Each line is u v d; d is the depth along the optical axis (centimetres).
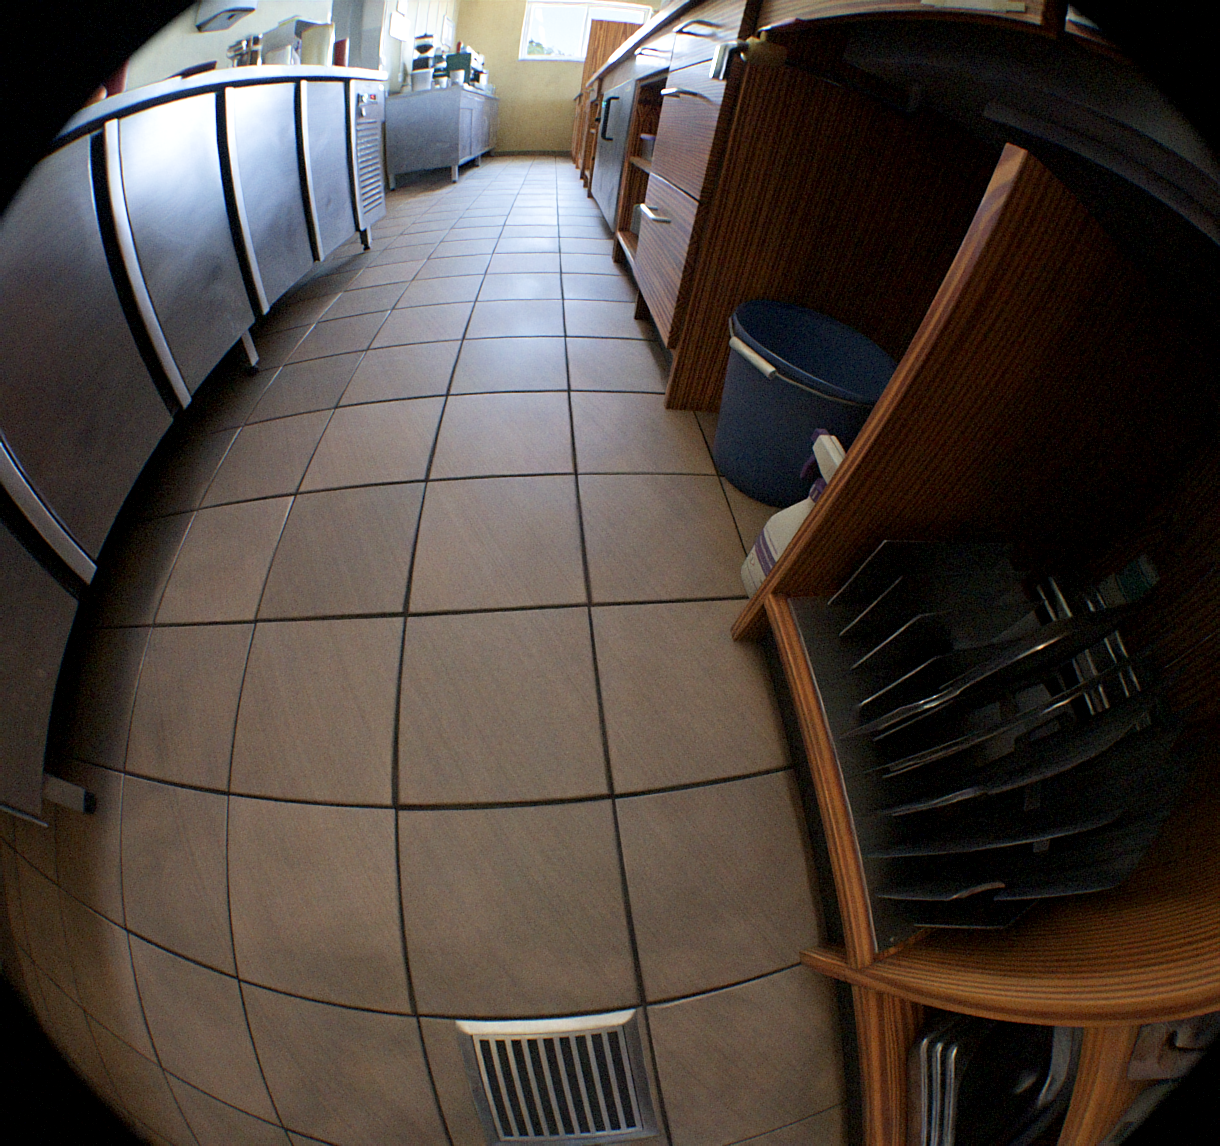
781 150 42.5
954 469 34.3
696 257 60.4
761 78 31.8
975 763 41.2
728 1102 28.6
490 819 45.2
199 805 36.8
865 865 34.6
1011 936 21.5
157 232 27.3
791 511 53.3
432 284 113.4
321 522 62.0
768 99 34.9
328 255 134.9
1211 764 18.7
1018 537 47.4
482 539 64.4
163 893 28.1
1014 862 24.5
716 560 68.3
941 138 34.7
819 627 48.0
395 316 100.0
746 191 49.2
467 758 48.3
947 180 41.7
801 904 43.6
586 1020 34.0
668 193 63.9
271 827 38.6
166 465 64.0
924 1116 14.7
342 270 122.6
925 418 28.8
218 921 29.6
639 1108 27.8
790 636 47.6
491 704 52.1
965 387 25.9
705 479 77.5
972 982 18.1
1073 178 16.0
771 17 20.4
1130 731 37.0
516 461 73.8
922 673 37.0
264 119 35.8
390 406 78.5
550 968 37.2
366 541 61.4
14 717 14.2
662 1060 32.0
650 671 57.5
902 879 33.9
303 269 83.2
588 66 209.4
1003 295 18.6
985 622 41.4
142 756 36.7
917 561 43.8
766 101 35.3
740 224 54.3
